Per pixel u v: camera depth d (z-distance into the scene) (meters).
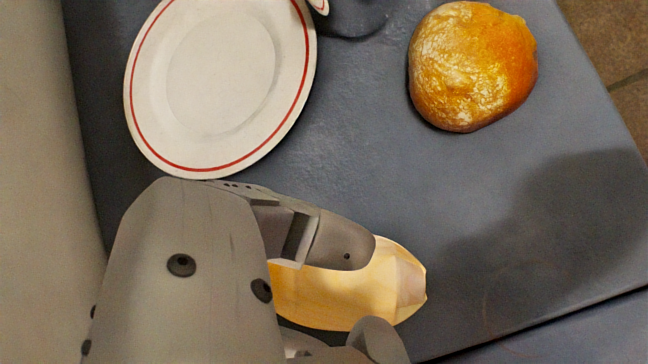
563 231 0.314
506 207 0.331
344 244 0.184
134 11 0.496
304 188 0.392
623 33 1.055
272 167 0.406
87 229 0.467
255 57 0.421
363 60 0.387
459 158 0.348
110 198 0.474
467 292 0.334
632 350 0.287
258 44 0.421
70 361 0.381
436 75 0.307
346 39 0.395
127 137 0.474
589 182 0.311
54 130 0.473
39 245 0.401
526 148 0.330
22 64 0.462
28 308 0.366
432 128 0.359
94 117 0.498
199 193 0.121
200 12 0.445
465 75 0.296
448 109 0.314
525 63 0.296
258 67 0.418
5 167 0.397
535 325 0.324
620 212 0.301
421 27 0.323
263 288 0.093
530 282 0.318
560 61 0.327
